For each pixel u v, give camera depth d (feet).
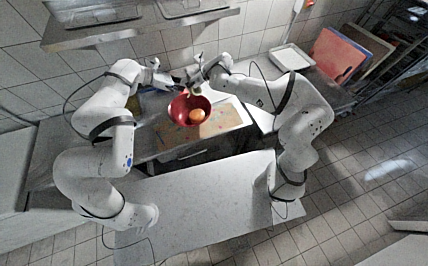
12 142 3.196
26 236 3.879
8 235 3.381
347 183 5.367
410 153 5.877
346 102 3.413
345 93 3.548
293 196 1.605
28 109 3.384
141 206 2.255
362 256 4.063
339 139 6.236
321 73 3.907
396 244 3.993
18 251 4.574
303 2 3.316
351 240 4.550
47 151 3.108
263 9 3.363
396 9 4.609
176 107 3.210
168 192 2.856
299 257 4.375
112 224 1.744
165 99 3.652
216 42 3.621
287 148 1.297
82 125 1.223
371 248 4.236
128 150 1.337
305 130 1.211
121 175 1.300
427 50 4.113
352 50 3.679
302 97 1.394
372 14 4.145
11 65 2.650
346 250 4.435
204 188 2.880
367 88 5.249
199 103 3.301
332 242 4.534
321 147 6.074
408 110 6.900
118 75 1.555
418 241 3.770
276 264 4.308
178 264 4.350
